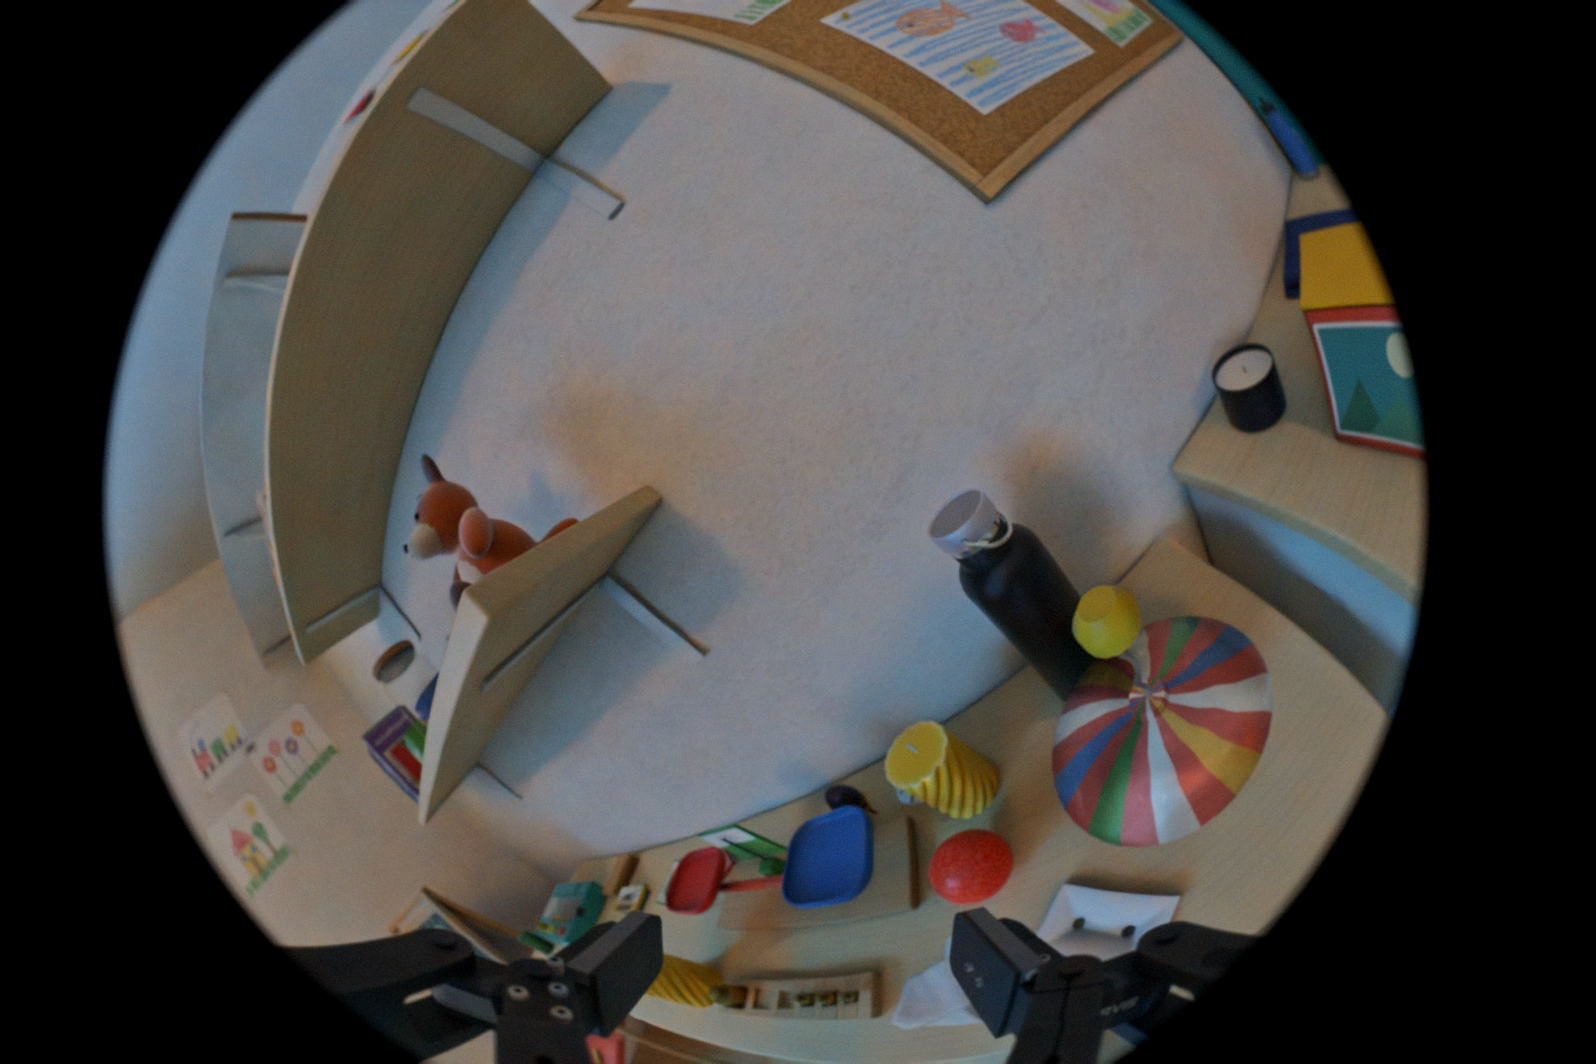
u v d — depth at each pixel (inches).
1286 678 3.26
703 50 8.71
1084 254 9.46
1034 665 10.58
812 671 16.16
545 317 13.36
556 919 17.19
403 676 24.86
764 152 10.36
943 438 12.57
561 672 19.00
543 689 19.88
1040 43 5.36
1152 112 5.18
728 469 14.09
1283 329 5.15
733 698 17.35
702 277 12.17
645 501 13.55
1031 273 10.23
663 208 11.50
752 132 10.11
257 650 20.74
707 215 11.43
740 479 14.13
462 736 11.31
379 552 19.28
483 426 15.27
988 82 7.26
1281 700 3.09
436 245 10.13
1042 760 9.94
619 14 7.29
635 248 12.11
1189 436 10.35
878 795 14.84
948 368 11.85
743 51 8.21
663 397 13.66
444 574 18.72
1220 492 7.86
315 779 21.60
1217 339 8.63
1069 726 7.56
